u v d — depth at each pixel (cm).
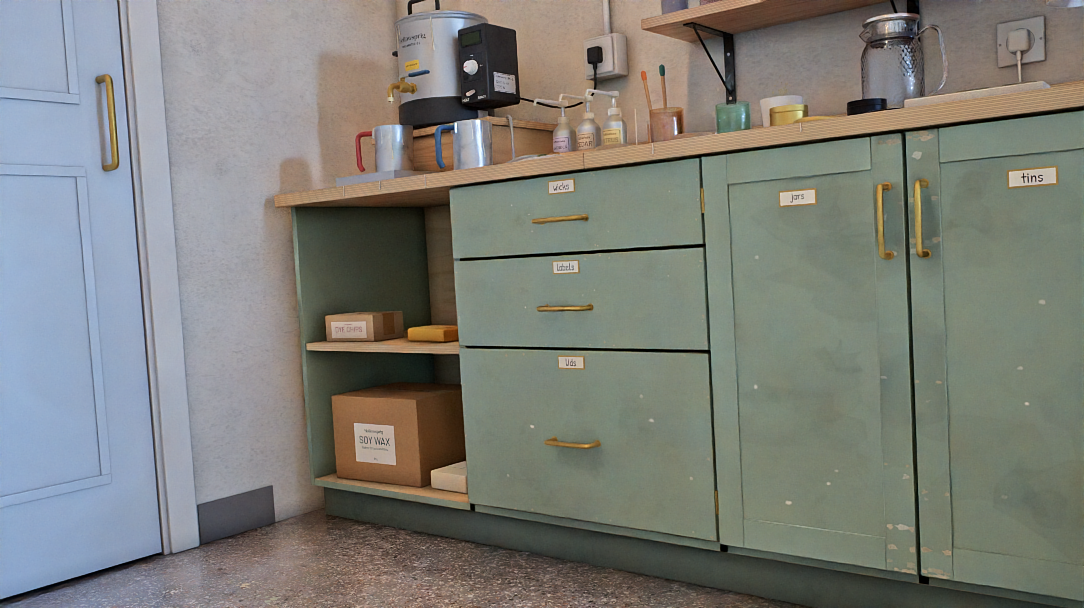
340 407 253.0
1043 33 183.3
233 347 246.9
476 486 217.4
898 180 153.5
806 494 168.1
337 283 263.4
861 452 161.4
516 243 204.4
